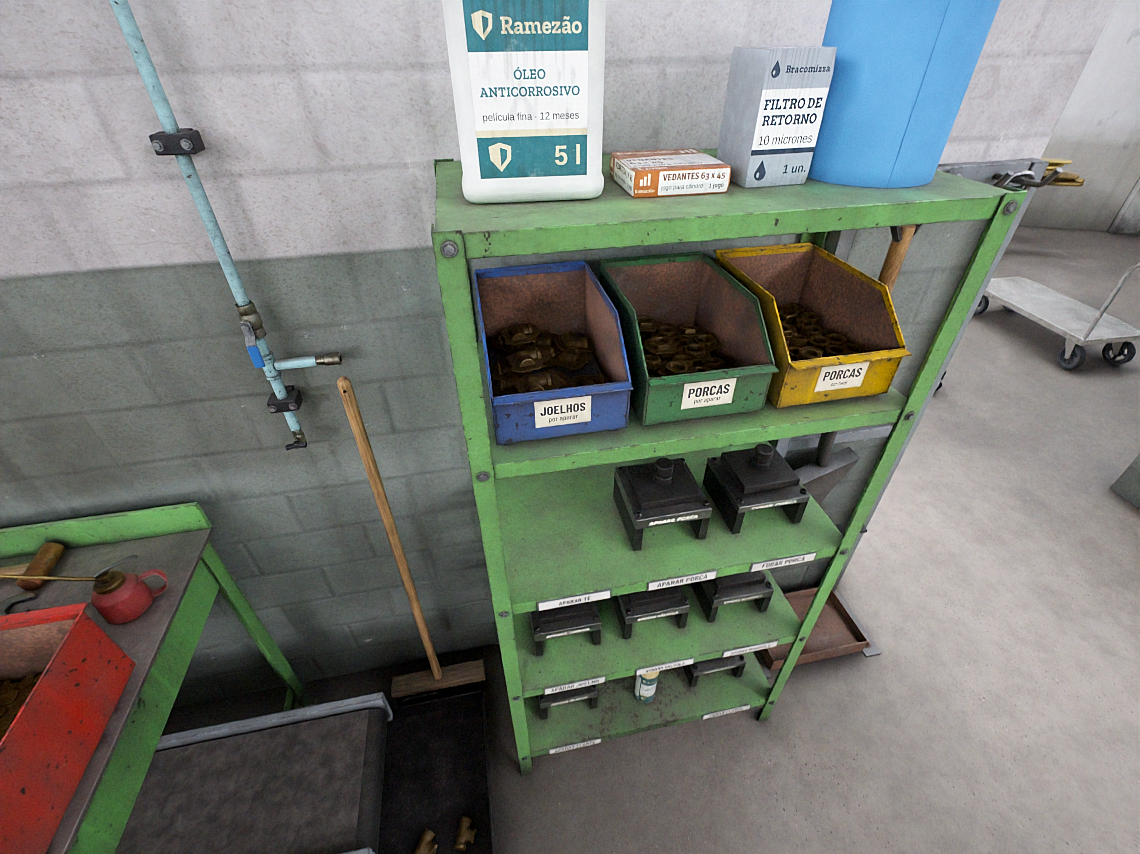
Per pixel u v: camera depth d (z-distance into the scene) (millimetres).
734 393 872
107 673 874
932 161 739
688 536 1183
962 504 2418
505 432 825
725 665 1587
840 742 1621
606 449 845
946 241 1242
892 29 649
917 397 911
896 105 687
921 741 1621
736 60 723
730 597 1352
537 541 1175
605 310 903
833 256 1034
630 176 710
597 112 643
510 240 614
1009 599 2018
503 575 976
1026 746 1608
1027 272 4653
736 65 725
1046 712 1687
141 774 935
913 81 669
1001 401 3072
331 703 1379
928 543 2238
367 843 1173
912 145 712
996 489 2494
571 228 620
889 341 919
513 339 987
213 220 869
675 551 1150
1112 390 3155
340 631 1661
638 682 1540
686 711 1565
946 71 662
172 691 1046
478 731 1639
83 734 812
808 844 1420
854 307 993
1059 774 1547
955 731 1644
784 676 1504
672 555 1141
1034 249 5122
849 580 2093
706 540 1174
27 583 1066
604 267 995
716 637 1370
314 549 1427
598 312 956
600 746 1617
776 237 1148
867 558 2178
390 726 1652
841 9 689
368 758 1303
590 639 1369
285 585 1488
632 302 1080
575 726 1534
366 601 1600
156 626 1015
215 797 1235
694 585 1471
